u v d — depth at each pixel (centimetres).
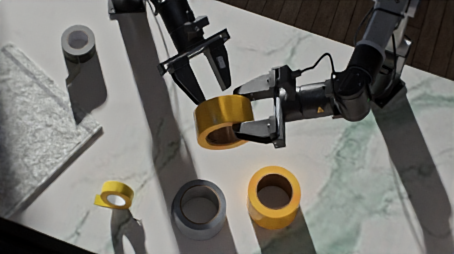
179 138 221.7
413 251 211.1
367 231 212.8
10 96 224.3
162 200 214.0
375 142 223.7
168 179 216.6
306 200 215.7
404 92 230.6
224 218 210.0
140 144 220.5
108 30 235.0
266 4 342.0
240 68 231.6
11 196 212.3
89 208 212.3
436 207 216.5
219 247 209.3
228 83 188.0
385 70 220.1
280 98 180.5
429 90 231.2
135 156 218.9
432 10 344.3
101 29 235.0
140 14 237.7
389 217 214.7
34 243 110.2
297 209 211.3
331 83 178.1
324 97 178.3
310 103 179.0
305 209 214.7
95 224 210.5
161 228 210.8
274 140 178.3
